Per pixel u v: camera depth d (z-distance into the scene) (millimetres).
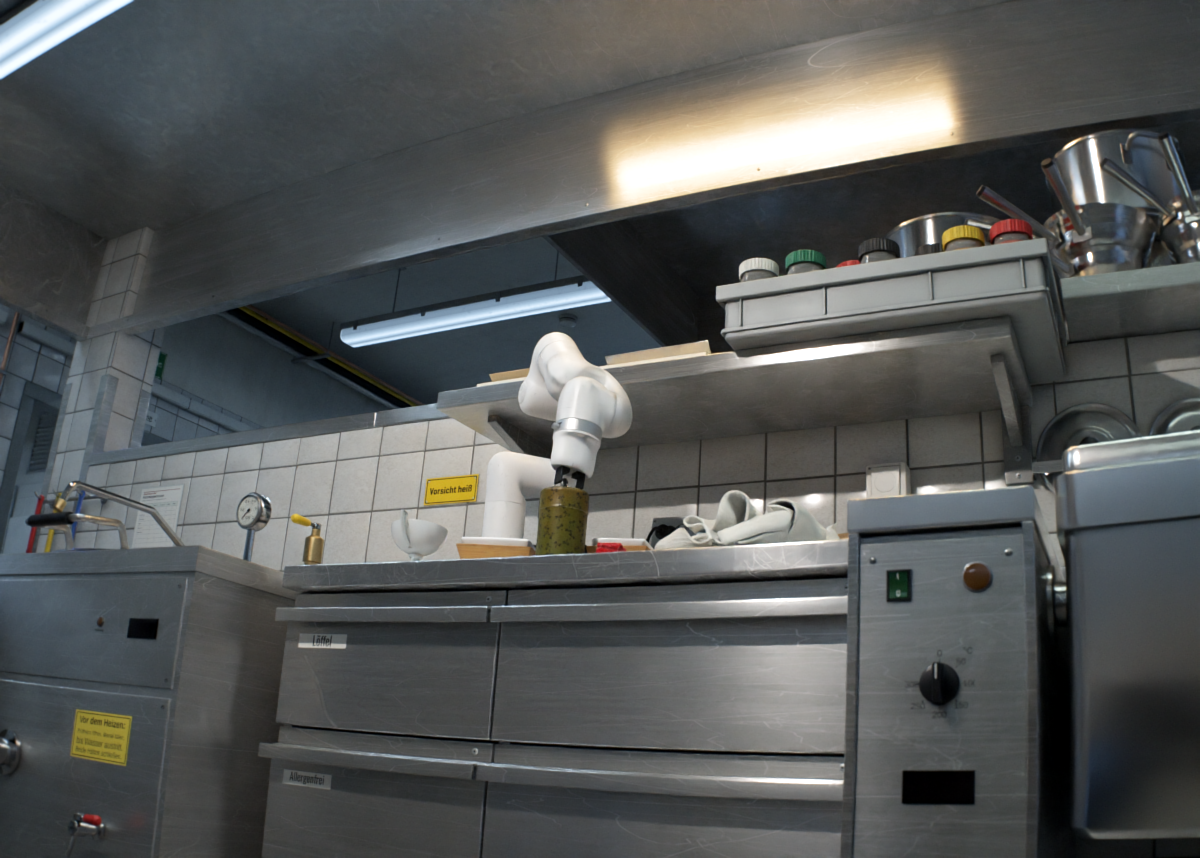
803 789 1250
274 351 6107
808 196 3368
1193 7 2096
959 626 1082
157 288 3558
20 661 1835
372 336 5284
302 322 6133
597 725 1442
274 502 2869
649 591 1484
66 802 1656
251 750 1732
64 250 3589
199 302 3335
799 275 1844
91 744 1665
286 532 2813
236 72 2786
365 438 2778
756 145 2534
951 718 1056
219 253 3436
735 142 2567
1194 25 2083
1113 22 2181
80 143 3130
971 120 2280
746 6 2452
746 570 1386
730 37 2569
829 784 1237
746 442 2255
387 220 3072
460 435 2627
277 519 2843
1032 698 1018
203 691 1653
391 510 2659
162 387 5272
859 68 2466
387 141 3109
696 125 2642
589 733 1444
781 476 2192
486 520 1996
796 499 2160
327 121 3014
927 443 2065
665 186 2573
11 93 2854
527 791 1458
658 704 1410
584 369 1761
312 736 1684
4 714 1816
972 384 1899
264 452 2952
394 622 1661
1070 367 1972
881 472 2038
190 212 3558
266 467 2929
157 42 2649
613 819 1386
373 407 6900
